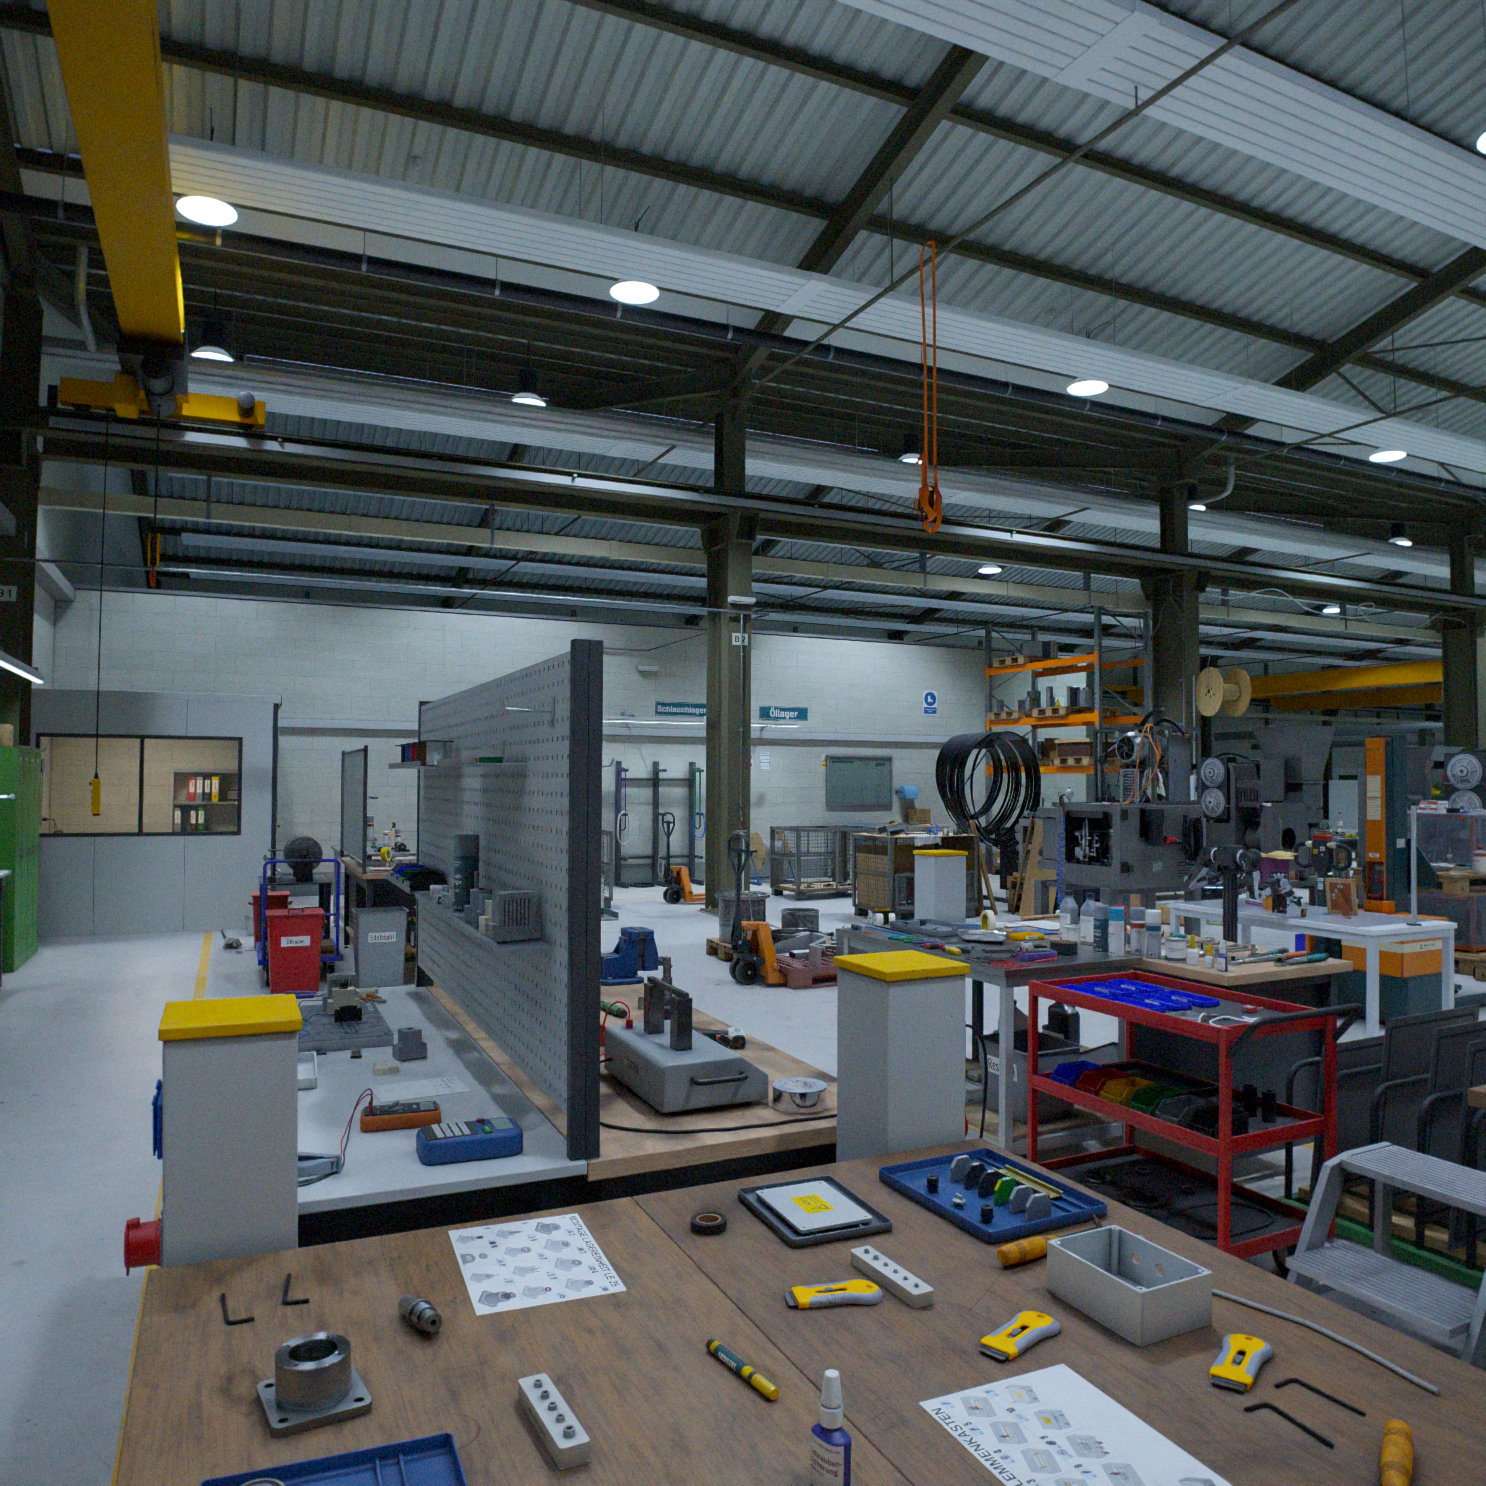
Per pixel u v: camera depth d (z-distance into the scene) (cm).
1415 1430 116.7
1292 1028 340.9
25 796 914.2
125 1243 162.7
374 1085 261.1
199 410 1036.5
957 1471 111.5
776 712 1790.9
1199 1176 393.8
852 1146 225.0
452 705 332.5
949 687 1941.3
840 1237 169.8
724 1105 248.3
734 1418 121.2
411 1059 286.0
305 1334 138.3
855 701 1856.6
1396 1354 133.1
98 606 1374.1
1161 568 1666.5
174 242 815.3
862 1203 182.7
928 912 573.8
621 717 1622.1
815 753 1820.8
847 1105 227.2
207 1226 161.5
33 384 1009.1
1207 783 1302.9
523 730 251.0
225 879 1144.4
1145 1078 407.5
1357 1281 291.4
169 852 1121.8
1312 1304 147.0
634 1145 220.4
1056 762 1748.6
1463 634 1981.0
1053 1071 406.7
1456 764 1054.2
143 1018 716.2
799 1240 167.1
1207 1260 161.7
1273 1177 439.2
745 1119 238.1
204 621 1427.9
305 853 956.8
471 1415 121.1
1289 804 1228.1
